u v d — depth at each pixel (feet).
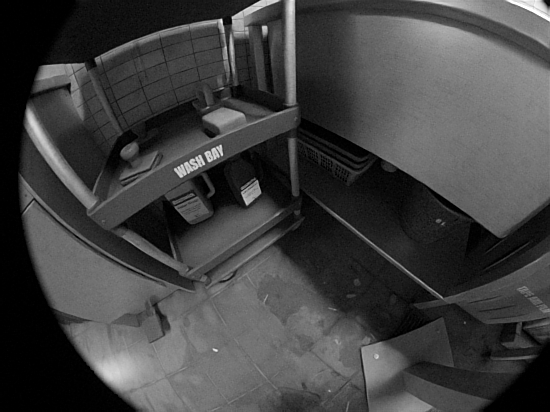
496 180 0.580
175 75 1.213
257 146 2.625
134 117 1.083
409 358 1.012
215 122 0.912
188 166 0.722
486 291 0.645
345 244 2.314
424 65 0.644
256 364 1.075
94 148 0.774
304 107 1.607
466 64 0.470
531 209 0.407
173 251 1.204
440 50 0.531
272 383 0.912
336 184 2.211
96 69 0.474
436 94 0.683
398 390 0.717
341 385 0.903
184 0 0.442
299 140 2.306
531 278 0.434
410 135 0.944
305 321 1.528
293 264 2.086
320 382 0.946
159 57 0.977
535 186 0.369
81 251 0.365
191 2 0.503
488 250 1.199
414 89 0.767
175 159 0.652
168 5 0.414
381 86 0.917
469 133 0.631
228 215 1.713
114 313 0.601
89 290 0.390
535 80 0.217
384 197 2.049
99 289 0.479
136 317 1.018
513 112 0.381
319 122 1.563
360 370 1.029
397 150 1.080
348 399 0.749
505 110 0.414
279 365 1.097
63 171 0.209
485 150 0.587
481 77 0.444
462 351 0.852
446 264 1.312
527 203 0.428
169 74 1.158
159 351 0.842
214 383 0.771
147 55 0.872
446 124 0.721
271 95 1.301
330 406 0.693
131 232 0.615
